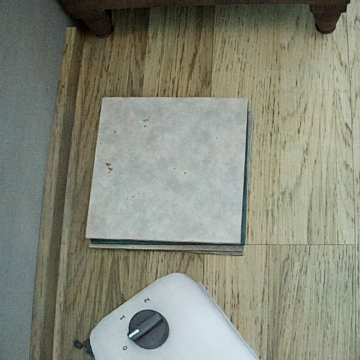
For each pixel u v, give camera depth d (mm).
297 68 1009
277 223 940
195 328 682
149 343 664
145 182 942
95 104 1016
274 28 1032
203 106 970
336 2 918
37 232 896
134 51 1038
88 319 918
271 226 939
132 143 961
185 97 976
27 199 859
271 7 1044
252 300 910
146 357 676
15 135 816
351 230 929
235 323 902
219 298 914
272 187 956
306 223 936
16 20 802
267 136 979
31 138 870
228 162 941
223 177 935
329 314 897
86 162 988
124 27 1053
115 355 680
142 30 1049
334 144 968
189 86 1013
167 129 963
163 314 688
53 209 911
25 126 848
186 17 1050
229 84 1009
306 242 928
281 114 988
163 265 934
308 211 941
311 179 955
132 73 1027
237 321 903
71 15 1016
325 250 923
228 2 928
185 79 1017
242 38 1031
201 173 940
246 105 965
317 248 925
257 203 950
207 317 689
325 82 998
